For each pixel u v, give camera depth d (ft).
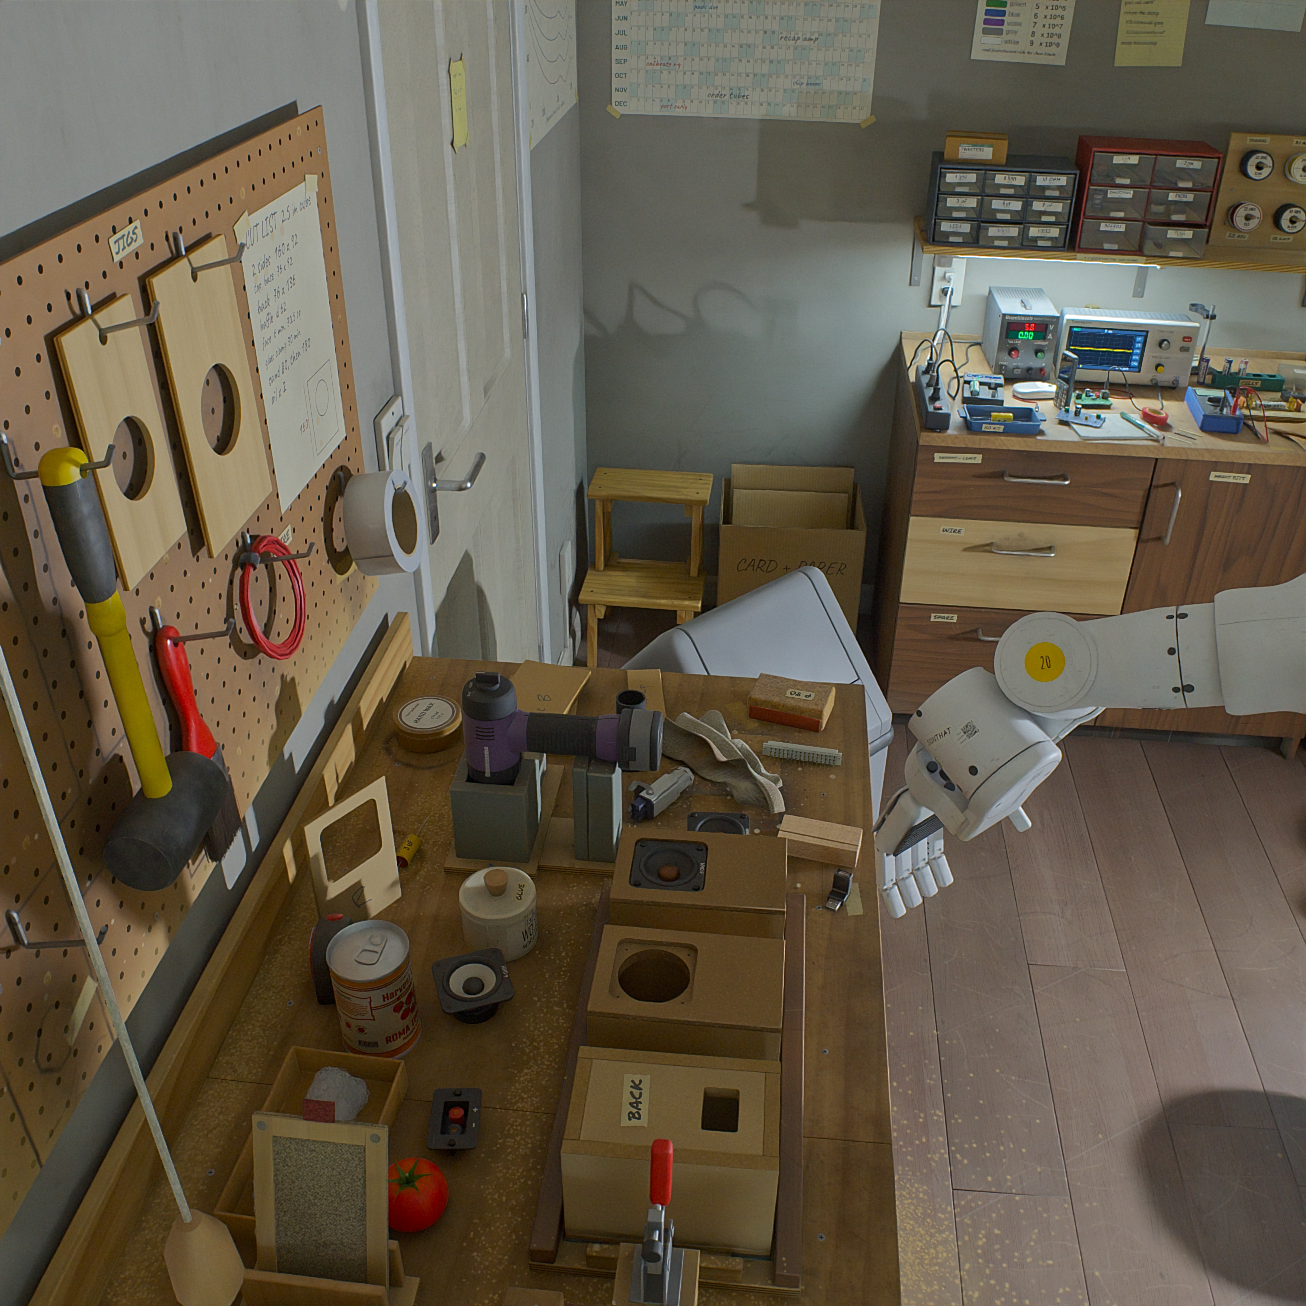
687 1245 3.137
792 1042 3.645
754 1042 3.348
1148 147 8.529
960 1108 6.978
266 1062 3.691
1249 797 9.335
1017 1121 6.902
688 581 10.617
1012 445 8.483
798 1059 3.593
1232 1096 7.030
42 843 2.730
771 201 9.750
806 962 4.055
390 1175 3.213
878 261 9.909
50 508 2.493
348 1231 2.950
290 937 4.128
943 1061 7.259
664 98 9.421
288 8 3.955
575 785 4.230
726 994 3.404
